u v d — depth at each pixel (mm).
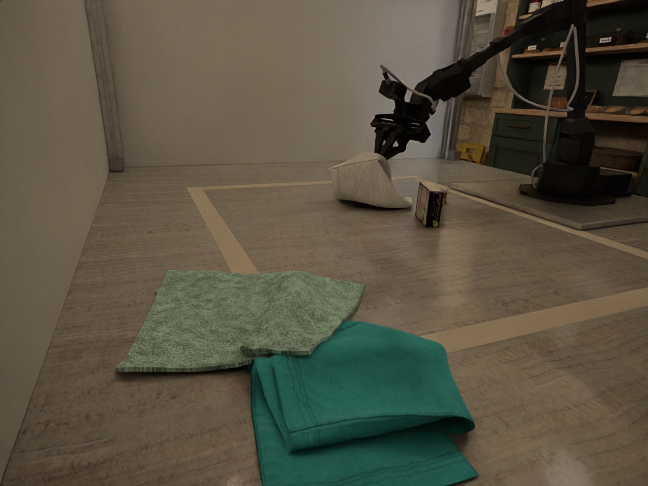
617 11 2350
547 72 2779
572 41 932
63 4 734
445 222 842
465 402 347
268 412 324
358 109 1527
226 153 1397
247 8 1277
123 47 1189
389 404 323
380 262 630
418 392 327
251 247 672
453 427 317
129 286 527
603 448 307
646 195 2075
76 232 603
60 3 703
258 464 283
